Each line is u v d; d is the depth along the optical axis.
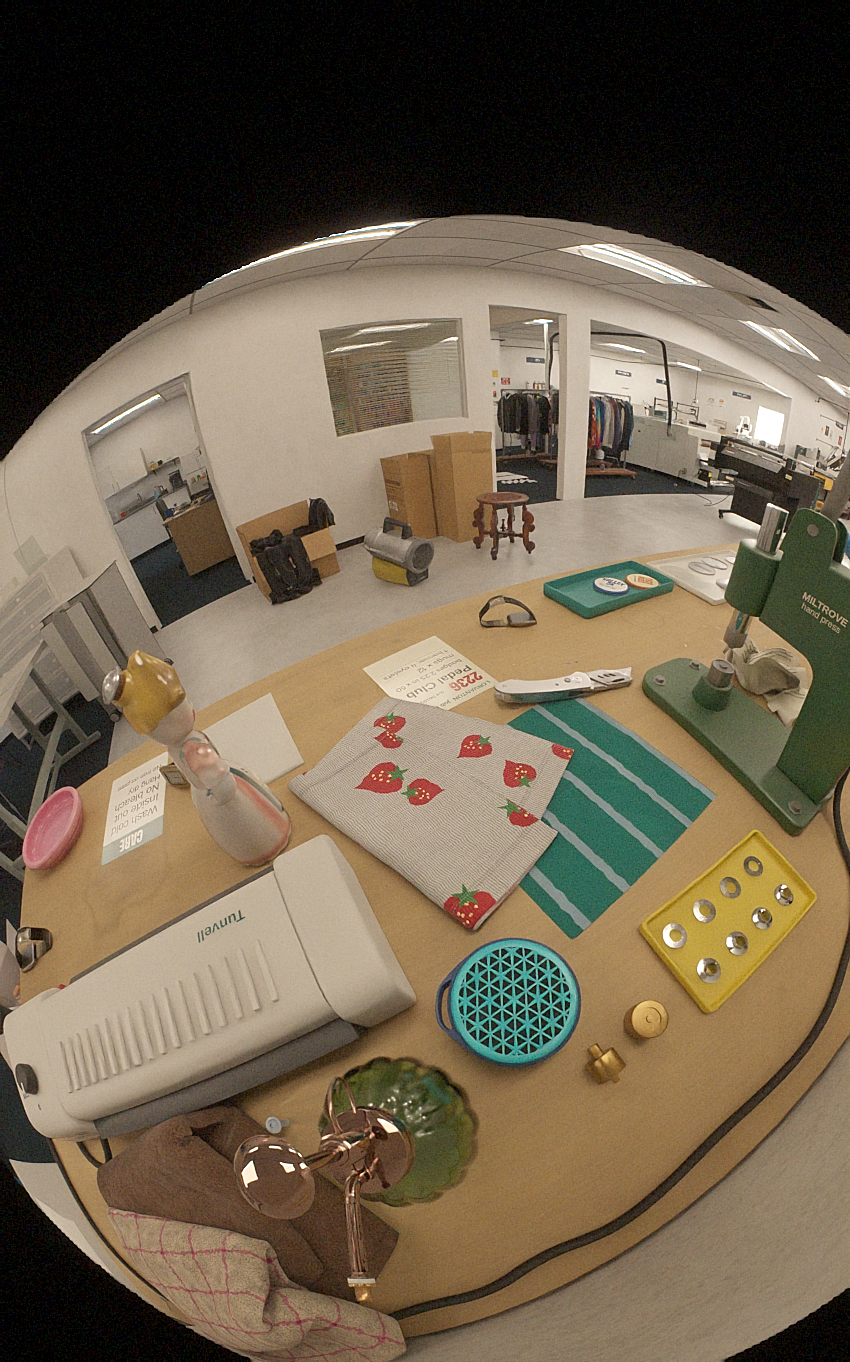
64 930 0.290
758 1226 0.112
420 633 0.525
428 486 2.696
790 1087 0.207
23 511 1.051
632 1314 0.091
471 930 0.287
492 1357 0.082
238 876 0.327
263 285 0.738
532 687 0.418
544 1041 0.221
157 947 0.205
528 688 0.417
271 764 0.399
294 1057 0.206
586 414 2.998
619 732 0.402
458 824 0.341
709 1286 0.085
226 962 0.203
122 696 0.184
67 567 1.616
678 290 1.189
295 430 2.102
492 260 1.123
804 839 0.322
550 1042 0.219
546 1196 0.188
